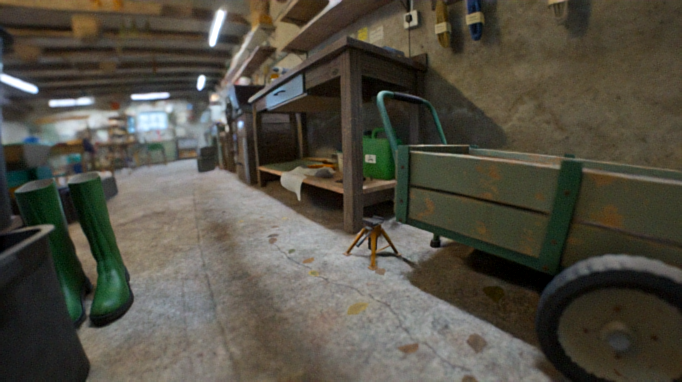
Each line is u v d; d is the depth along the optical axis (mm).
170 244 830
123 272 523
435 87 1022
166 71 4794
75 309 360
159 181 2630
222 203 1461
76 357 238
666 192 175
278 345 402
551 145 669
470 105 904
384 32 1177
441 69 970
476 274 610
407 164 556
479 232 435
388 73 916
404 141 1257
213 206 1393
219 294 550
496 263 653
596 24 448
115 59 3380
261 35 2468
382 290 581
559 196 294
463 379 302
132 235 898
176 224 1063
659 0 311
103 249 460
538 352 318
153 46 3340
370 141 1116
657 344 164
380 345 402
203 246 829
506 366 308
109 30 2358
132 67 3737
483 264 657
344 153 889
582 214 271
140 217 1168
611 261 210
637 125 433
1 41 153
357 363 362
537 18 581
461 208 463
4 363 124
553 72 600
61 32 1950
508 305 461
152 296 504
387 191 1040
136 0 1996
